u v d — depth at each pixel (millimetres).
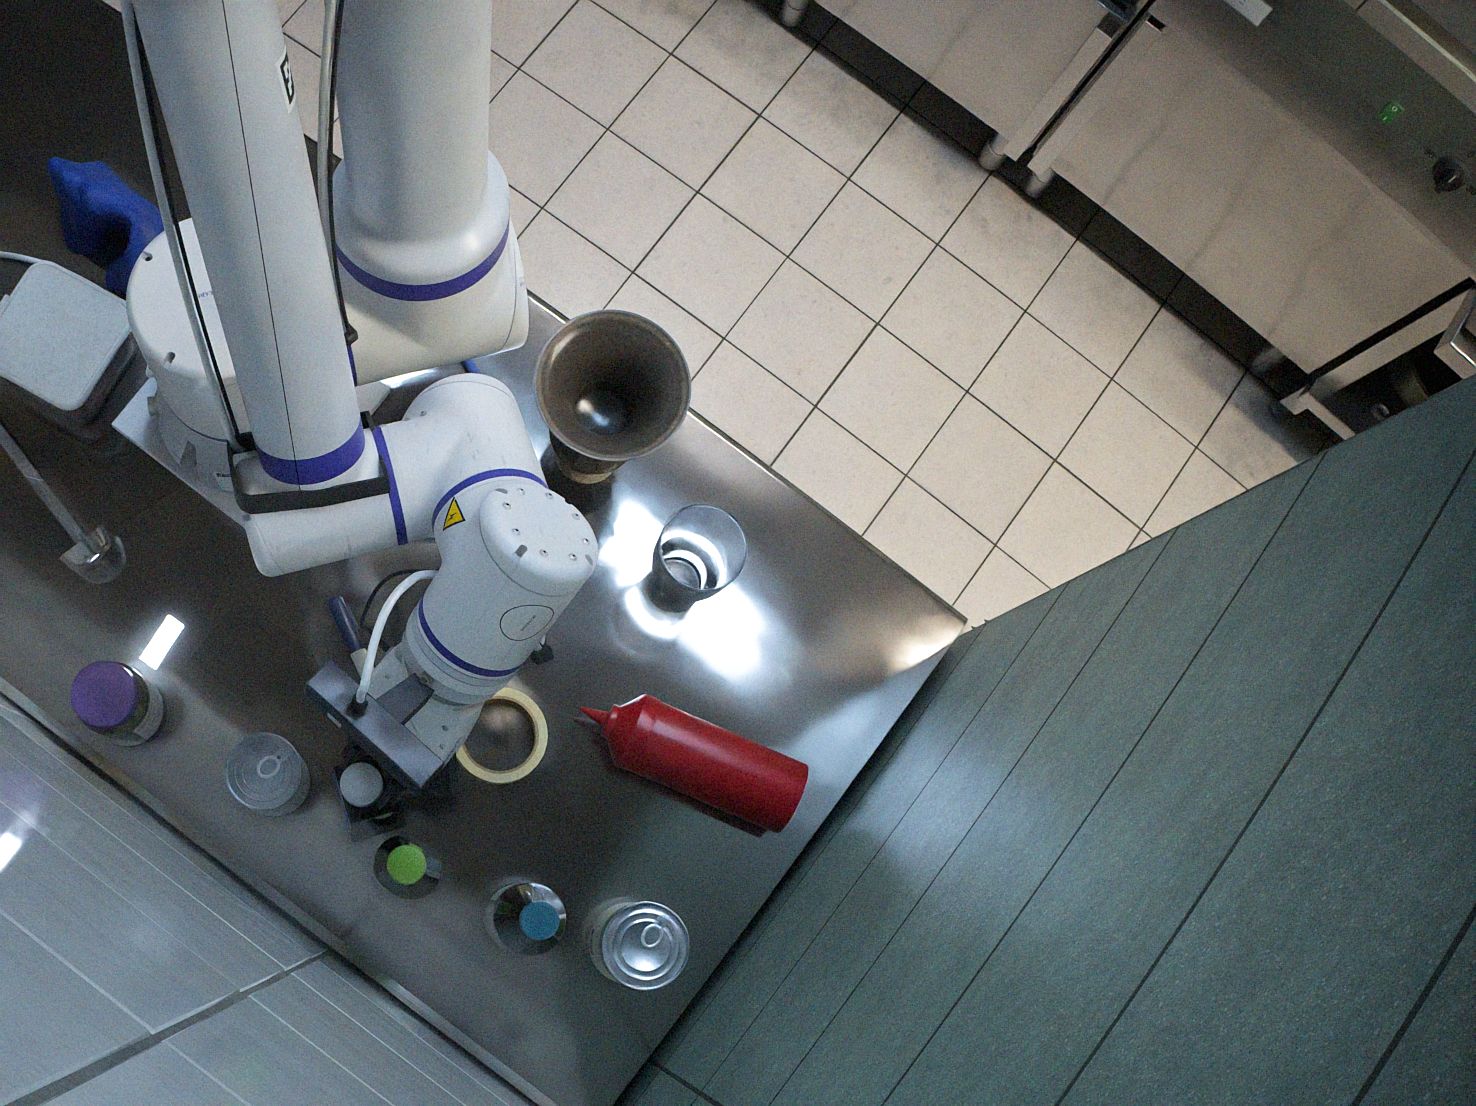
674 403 1287
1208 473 2374
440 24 869
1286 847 606
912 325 2385
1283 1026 521
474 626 1077
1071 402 2379
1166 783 776
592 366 1322
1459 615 584
